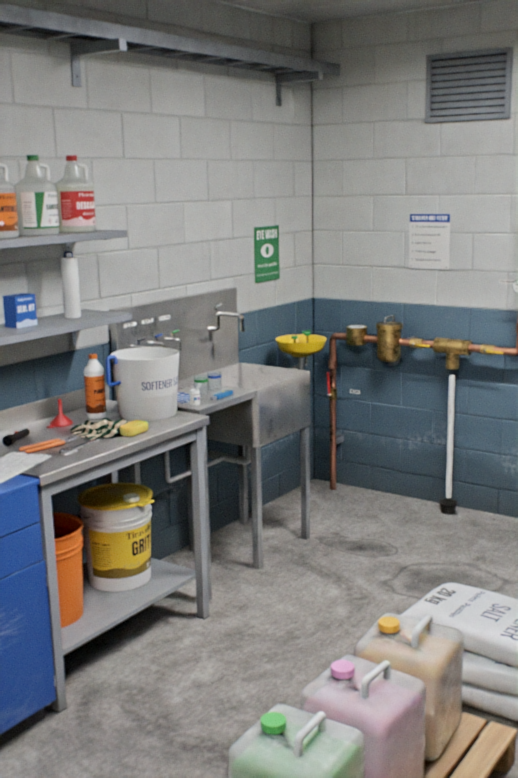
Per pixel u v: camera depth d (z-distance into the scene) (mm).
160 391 3666
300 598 4101
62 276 3628
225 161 4627
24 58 3515
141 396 3652
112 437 3457
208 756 2988
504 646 3098
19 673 3017
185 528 4695
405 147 4954
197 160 4447
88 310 3871
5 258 3547
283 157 5053
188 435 3694
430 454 5236
